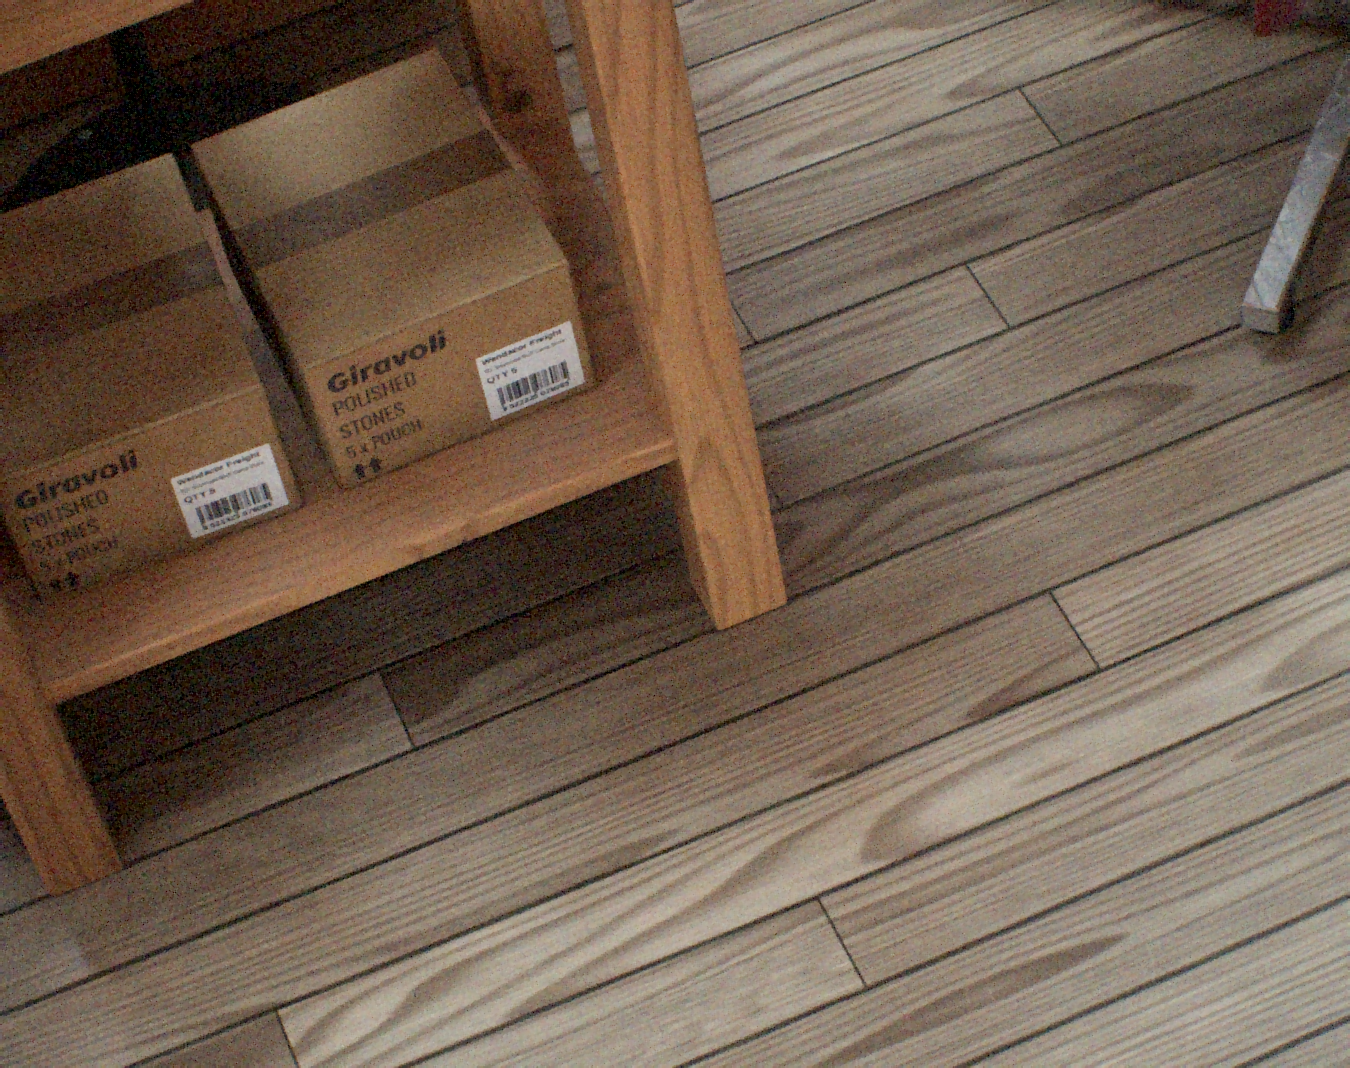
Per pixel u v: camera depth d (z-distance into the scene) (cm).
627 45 199.6
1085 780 224.6
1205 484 240.7
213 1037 221.1
